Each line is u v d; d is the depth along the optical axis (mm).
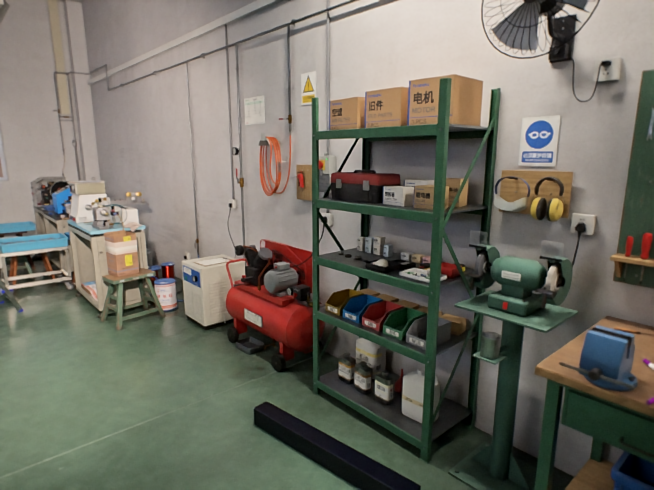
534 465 2151
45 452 2240
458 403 2517
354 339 3115
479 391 2402
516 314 1816
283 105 3360
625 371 1291
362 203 2302
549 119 1938
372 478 1933
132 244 3935
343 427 2449
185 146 4748
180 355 3325
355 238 2967
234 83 3839
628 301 1809
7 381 2941
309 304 2992
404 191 2149
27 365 3164
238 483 2030
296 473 2094
